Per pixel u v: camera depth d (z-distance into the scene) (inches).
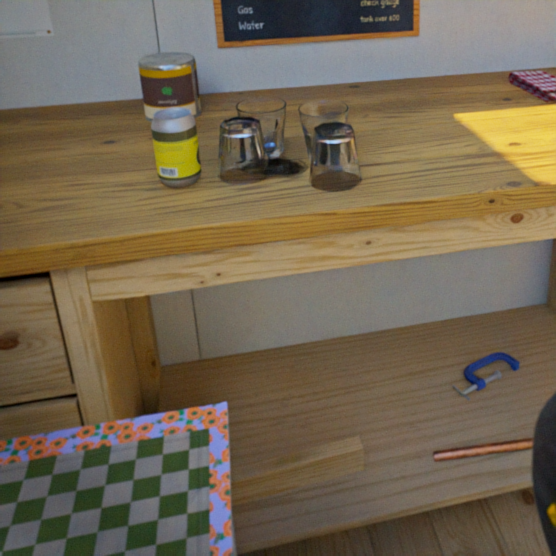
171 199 41.67
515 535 60.38
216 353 70.51
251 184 43.60
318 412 63.62
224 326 69.56
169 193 42.41
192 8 57.34
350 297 72.16
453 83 62.94
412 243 44.45
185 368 68.99
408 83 62.89
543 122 53.87
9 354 40.00
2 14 53.86
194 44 58.47
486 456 59.04
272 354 70.96
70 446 33.80
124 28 56.56
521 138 50.82
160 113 42.71
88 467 32.59
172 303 67.09
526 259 76.26
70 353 40.93
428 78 64.31
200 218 39.52
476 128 52.64
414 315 75.18
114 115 54.99
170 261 40.58
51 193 42.38
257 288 68.90
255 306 69.62
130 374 61.70
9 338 39.63
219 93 60.10
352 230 41.35
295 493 55.57
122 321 60.34
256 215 39.87
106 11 55.73
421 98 59.10
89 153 48.00
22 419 41.80
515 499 63.75
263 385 66.83
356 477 57.01
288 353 71.11
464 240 45.41
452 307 76.11
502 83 62.98
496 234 45.89
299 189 42.97
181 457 33.15
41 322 39.76
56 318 39.93
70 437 34.32
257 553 58.74
